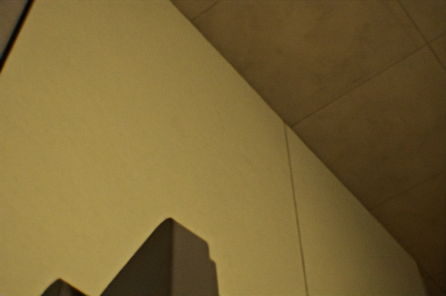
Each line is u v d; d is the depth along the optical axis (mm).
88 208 609
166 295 57
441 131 1406
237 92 1095
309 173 1187
